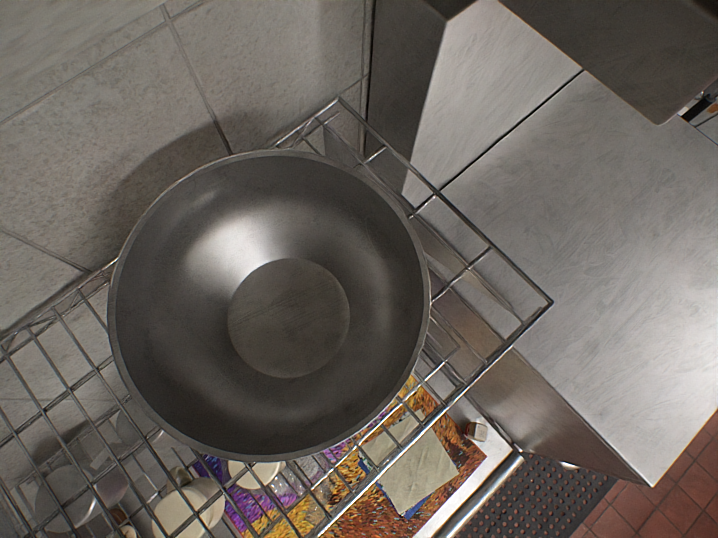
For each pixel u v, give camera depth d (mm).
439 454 1225
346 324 414
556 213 851
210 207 382
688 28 288
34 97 283
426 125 544
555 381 754
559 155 891
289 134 499
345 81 522
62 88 293
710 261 824
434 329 1104
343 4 419
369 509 1185
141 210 441
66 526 611
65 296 438
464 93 552
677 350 772
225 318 412
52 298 448
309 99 499
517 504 1996
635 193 866
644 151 896
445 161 739
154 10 295
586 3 328
